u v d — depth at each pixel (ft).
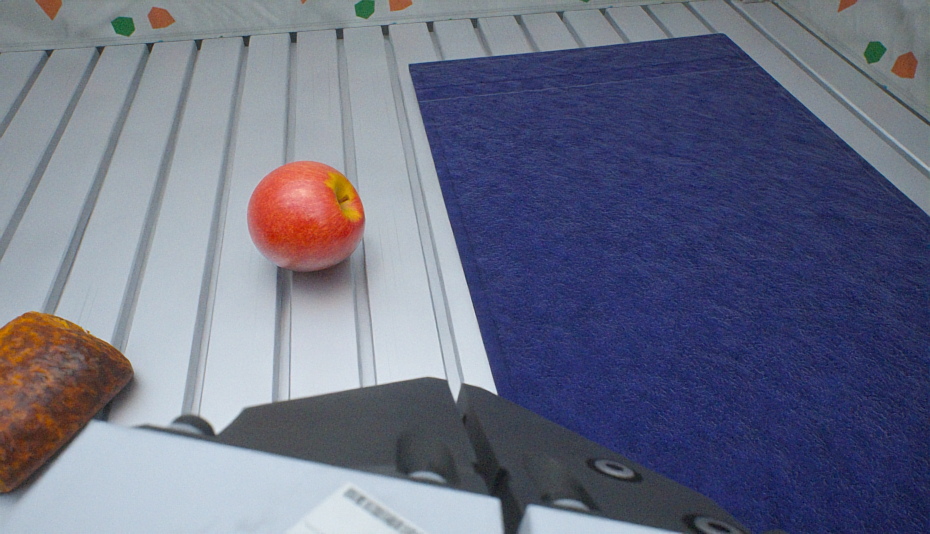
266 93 1.949
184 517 0.173
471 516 0.199
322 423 0.265
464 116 1.823
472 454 0.268
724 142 1.723
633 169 1.640
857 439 1.093
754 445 1.086
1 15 2.062
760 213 1.514
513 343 1.245
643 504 0.252
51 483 0.173
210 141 1.768
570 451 0.309
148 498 0.176
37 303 1.346
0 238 1.497
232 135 1.858
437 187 1.615
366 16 2.248
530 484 0.246
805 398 1.151
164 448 0.195
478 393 0.401
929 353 1.221
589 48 2.113
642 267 1.389
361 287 1.425
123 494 0.175
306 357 1.241
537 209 1.530
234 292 1.364
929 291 1.333
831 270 1.379
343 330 1.288
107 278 1.396
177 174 1.662
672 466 1.060
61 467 0.179
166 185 1.632
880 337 1.249
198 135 1.790
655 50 2.100
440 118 1.817
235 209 1.560
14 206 1.575
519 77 1.979
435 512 0.197
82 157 1.718
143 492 0.178
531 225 1.489
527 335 1.259
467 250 1.431
